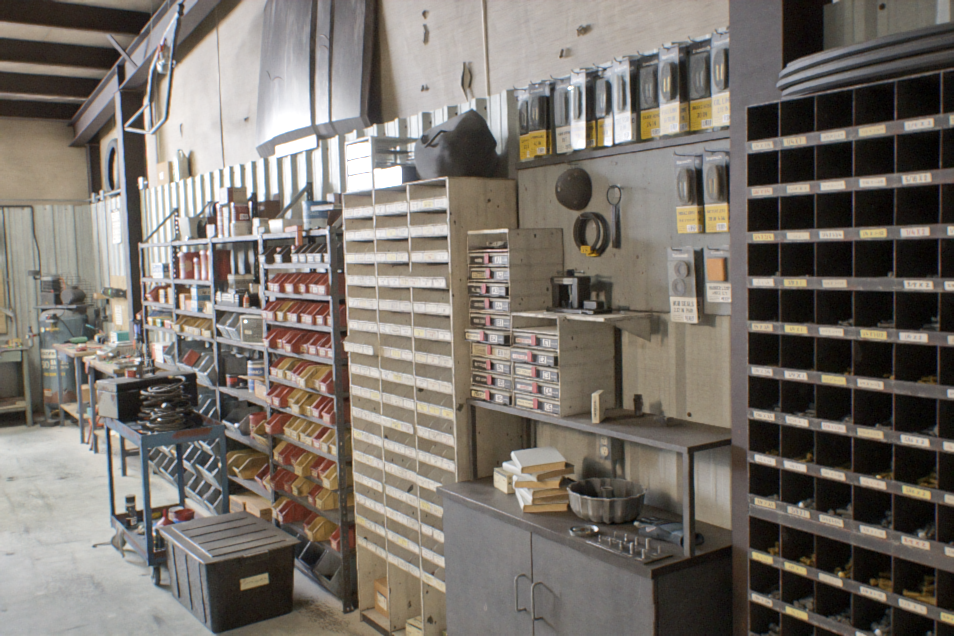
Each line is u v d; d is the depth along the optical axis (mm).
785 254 2267
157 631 4359
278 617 4485
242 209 5555
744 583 2645
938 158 2081
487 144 3599
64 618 4550
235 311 5921
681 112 2869
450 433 3669
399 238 4040
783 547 2321
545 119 3399
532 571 3042
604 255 3246
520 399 3297
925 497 1982
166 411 4978
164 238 8088
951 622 1953
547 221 3503
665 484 3136
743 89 2528
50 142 10583
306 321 4620
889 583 2131
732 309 2613
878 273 2146
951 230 1893
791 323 2236
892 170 2157
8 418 10327
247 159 6699
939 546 1961
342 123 5031
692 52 2810
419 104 4609
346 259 4255
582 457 3454
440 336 3598
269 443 5213
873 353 2151
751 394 2375
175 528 4759
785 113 2240
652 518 2928
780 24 2413
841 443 2268
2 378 10299
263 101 5981
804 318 2322
